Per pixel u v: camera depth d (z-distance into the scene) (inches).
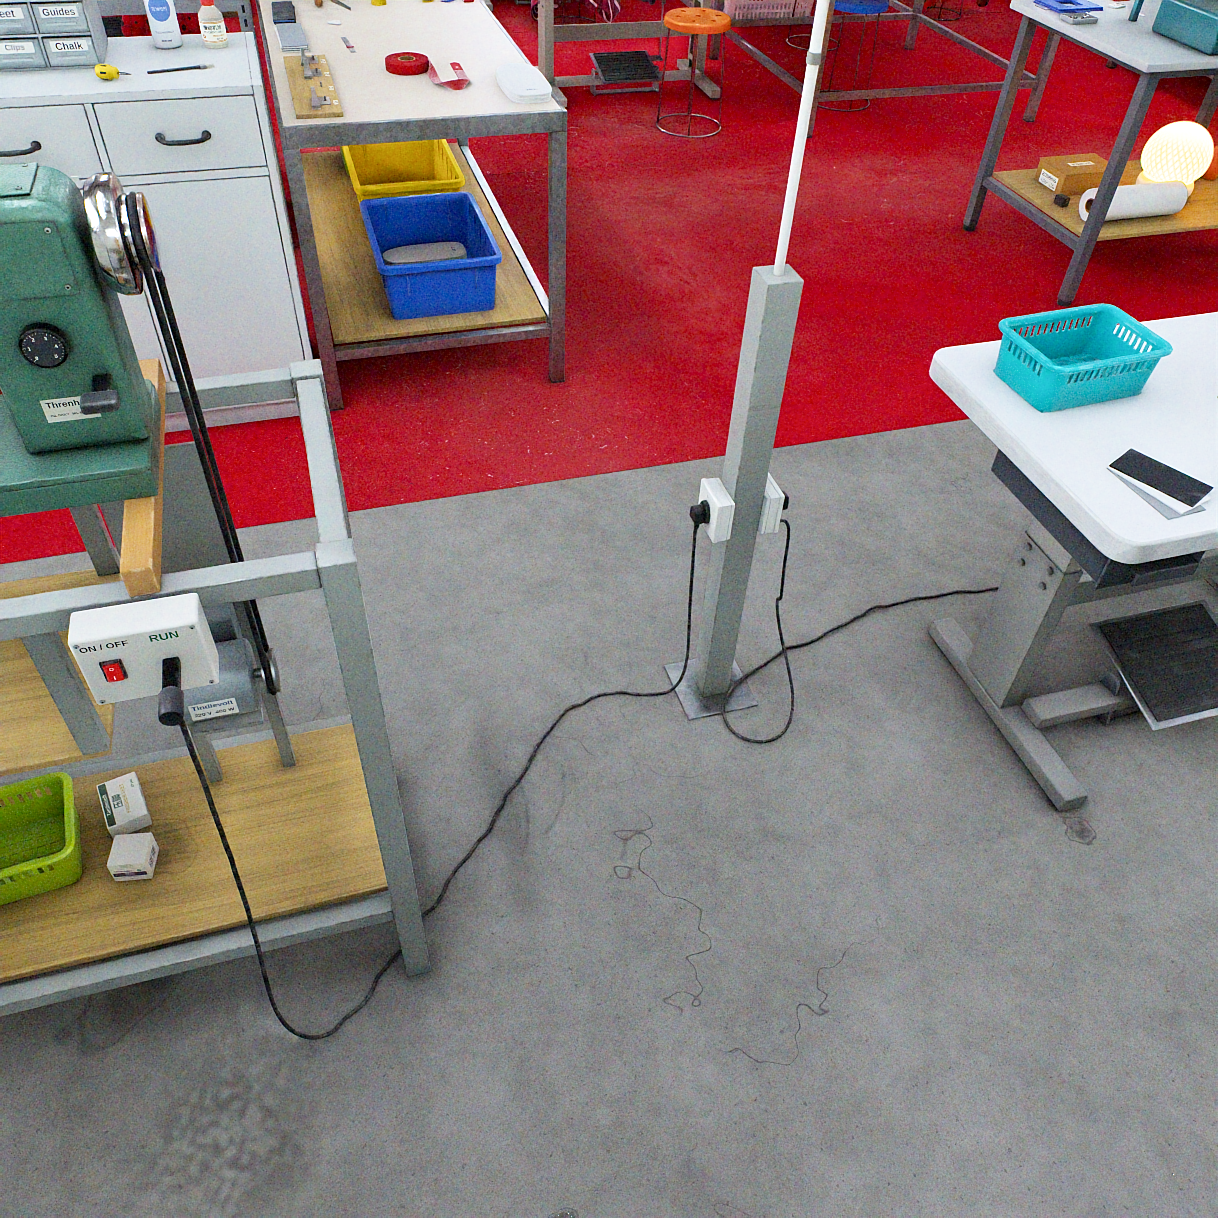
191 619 38.86
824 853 74.45
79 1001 64.43
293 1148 58.71
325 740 68.94
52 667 42.51
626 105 191.48
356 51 109.64
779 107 194.03
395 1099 60.88
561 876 72.23
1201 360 69.45
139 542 39.91
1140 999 67.25
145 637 38.63
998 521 103.83
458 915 69.74
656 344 127.07
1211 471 59.90
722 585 75.83
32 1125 59.06
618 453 109.80
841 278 142.36
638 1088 61.88
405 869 57.72
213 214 95.14
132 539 40.02
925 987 67.27
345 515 57.99
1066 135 188.80
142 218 36.83
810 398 119.33
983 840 75.80
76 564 93.84
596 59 194.18
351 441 109.50
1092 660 89.90
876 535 101.43
